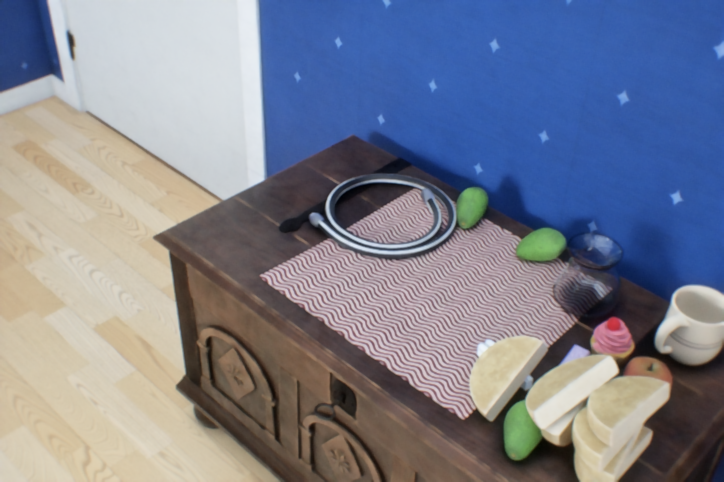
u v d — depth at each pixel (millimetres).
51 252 2334
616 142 1490
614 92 1450
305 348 1390
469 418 1273
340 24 1849
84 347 2062
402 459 1356
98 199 2530
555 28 1477
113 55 2613
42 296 2197
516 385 1276
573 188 1599
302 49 1974
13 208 2483
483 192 1630
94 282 2245
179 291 1670
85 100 2881
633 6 1359
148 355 2048
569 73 1497
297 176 1754
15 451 1820
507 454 1210
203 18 2199
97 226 2429
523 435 1199
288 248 1571
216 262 1534
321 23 1890
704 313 1390
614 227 1572
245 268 1523
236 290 1485
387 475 1420
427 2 1652
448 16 1631
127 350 2058
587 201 1589
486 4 1557
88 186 2579
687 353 1341
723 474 1643
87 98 2864
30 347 2057
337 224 1602
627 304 1480
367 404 1359
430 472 1315
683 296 1373
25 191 2550
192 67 2334
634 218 1532
